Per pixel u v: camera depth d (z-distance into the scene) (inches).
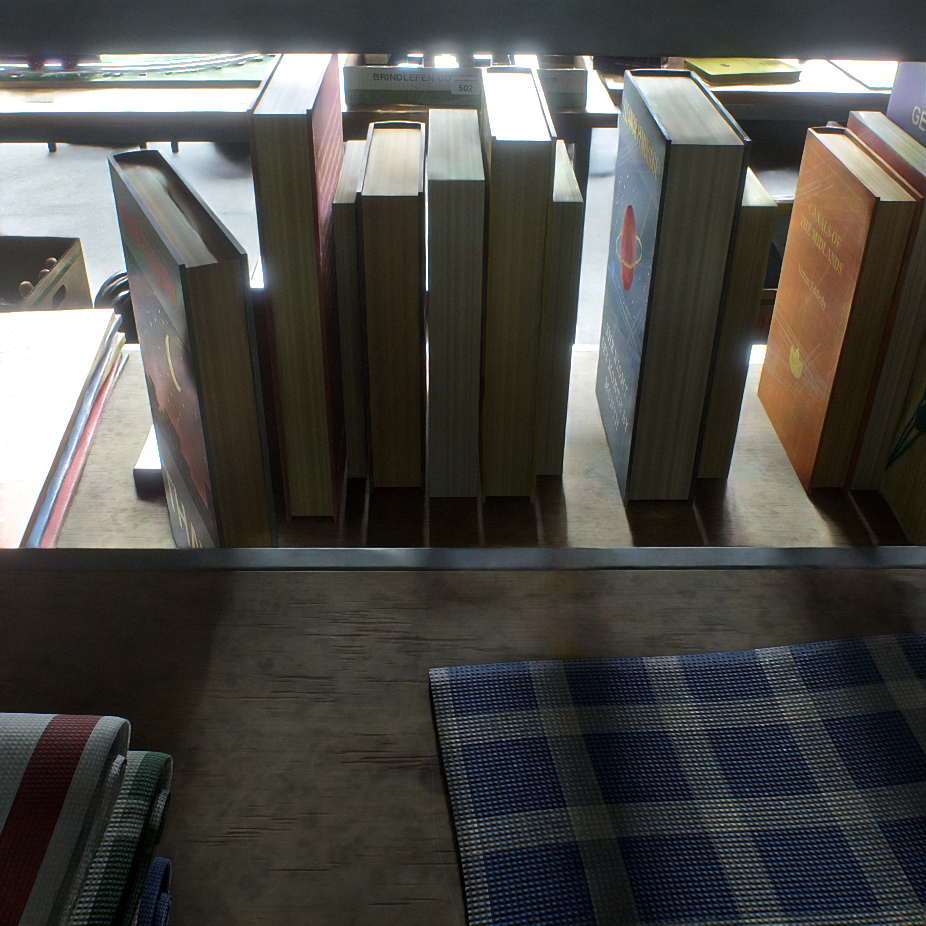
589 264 120.06
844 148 24.43
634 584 13.41
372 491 25.36
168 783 8.99
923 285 22.67
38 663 12.13
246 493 17.67
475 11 11.40
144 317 19.51
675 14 11.45
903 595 13.28
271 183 20.00
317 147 20.12
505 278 22.02
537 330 22.71
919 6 11.42
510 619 12.85
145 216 16.64
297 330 21.76
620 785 10.72
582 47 11.63
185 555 13.83
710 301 22.23
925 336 23.47
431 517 24.63
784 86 77.16
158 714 11.51
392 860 10.02
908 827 10.32
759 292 23.28
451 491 25.20
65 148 153.98
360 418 24.95
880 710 11.58
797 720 11.46
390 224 21.72
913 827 10.32
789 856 10.05
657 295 22.13
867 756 11.06
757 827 10.32
